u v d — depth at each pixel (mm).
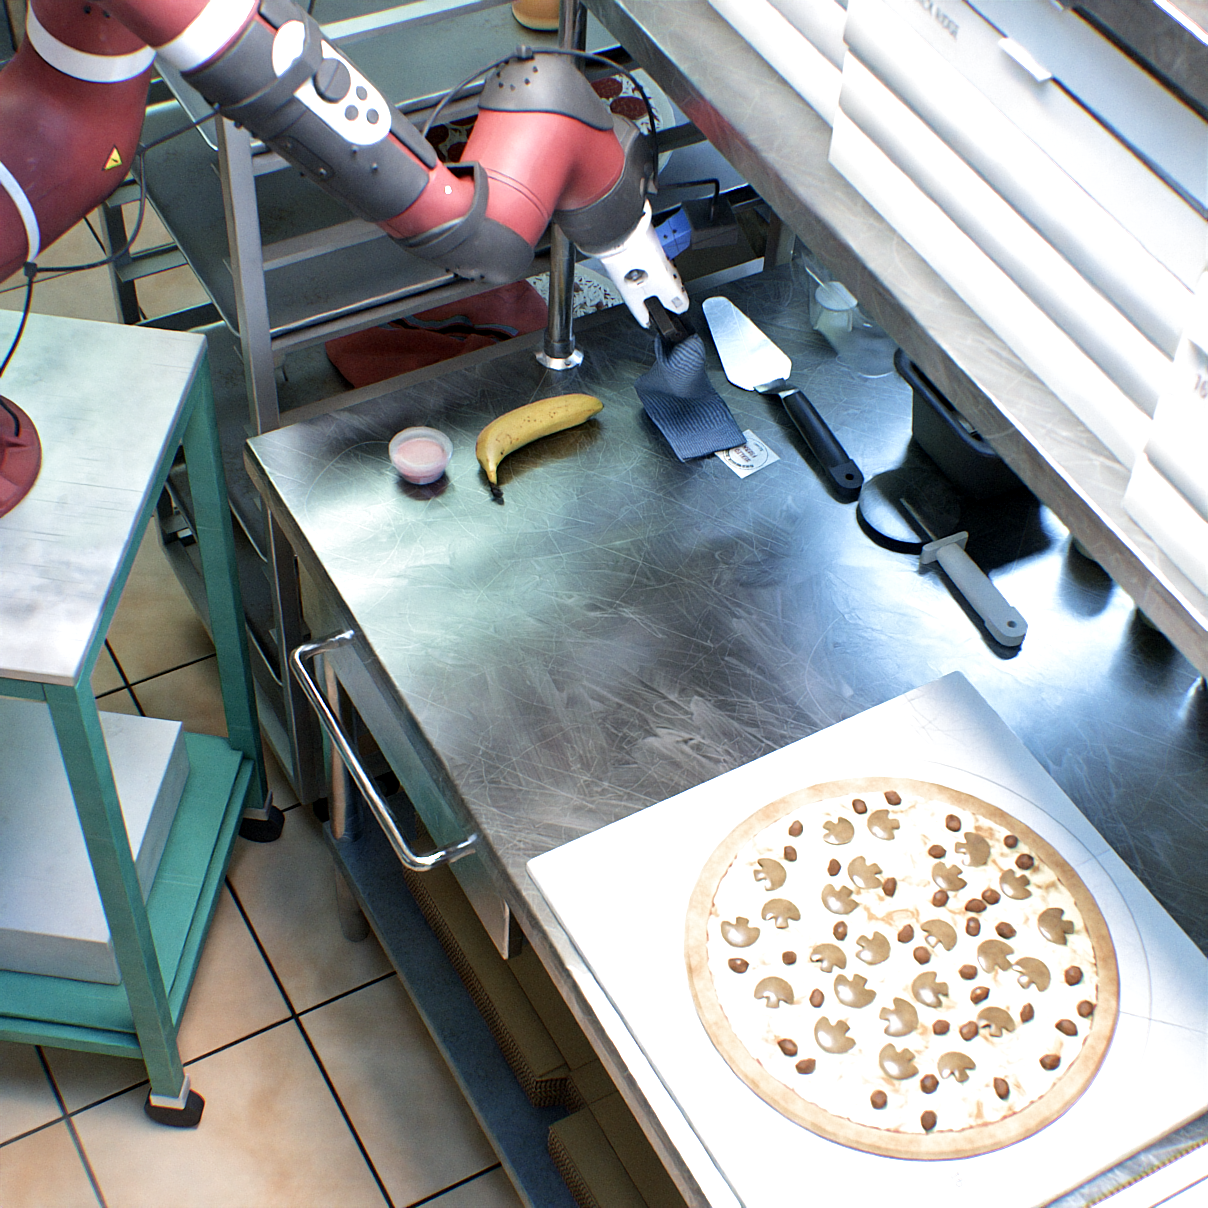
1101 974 1616
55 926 2283
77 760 1872
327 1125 2489
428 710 1774
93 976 2340
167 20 1376
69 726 1831
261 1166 2450
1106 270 1247
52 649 1790
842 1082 1540
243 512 2365
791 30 1529
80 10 1590
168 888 2440
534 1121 2239
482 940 2294
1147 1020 1601
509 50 2015
